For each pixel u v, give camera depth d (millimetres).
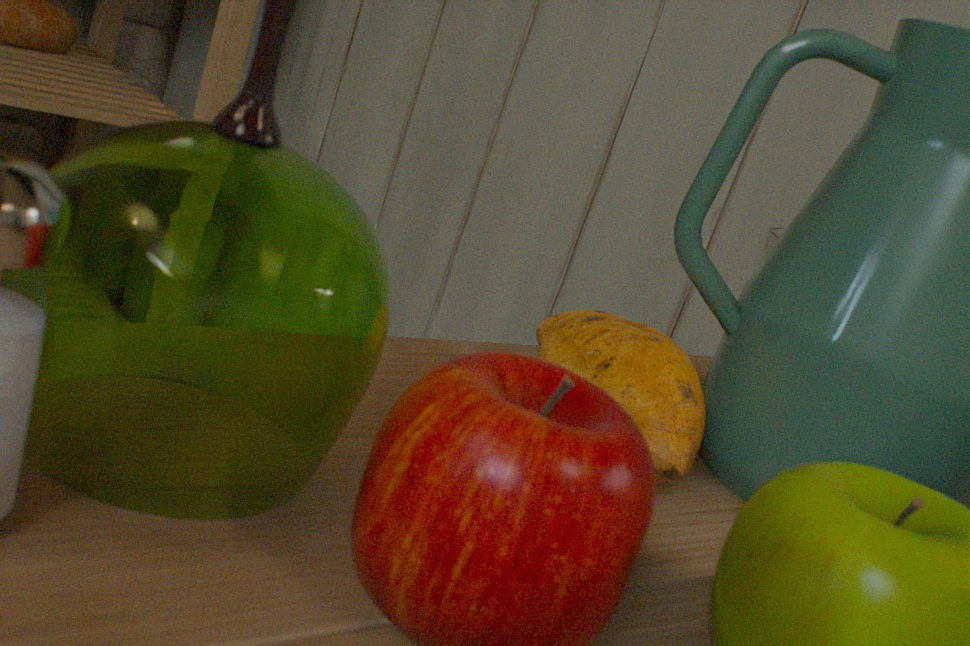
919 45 385
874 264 384
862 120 814
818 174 840
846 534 256
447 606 243
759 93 402
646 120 981
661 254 958
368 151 1330
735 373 421
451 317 1185
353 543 266
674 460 375
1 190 215
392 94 1297
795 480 277
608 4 1027
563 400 275
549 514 235
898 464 387
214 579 259
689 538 370
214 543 273
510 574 238
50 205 222
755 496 287
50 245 225
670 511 386
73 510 267
